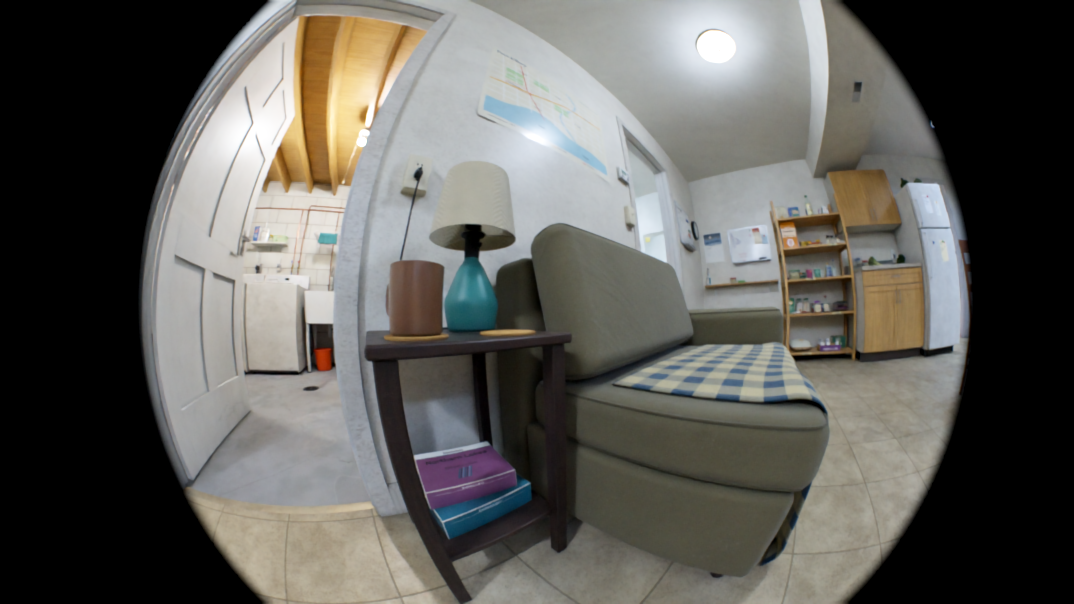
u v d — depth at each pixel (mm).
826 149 987
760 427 222
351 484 468
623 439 377
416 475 223
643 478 337
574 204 1034
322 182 1973
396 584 183
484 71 696
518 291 614
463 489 346
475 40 642
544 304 545
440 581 237
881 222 725
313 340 1929
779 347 600
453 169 452
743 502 204
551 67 1000
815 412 181
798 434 176
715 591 158
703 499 252
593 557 353
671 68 1109
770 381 321
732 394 316
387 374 221
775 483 178
